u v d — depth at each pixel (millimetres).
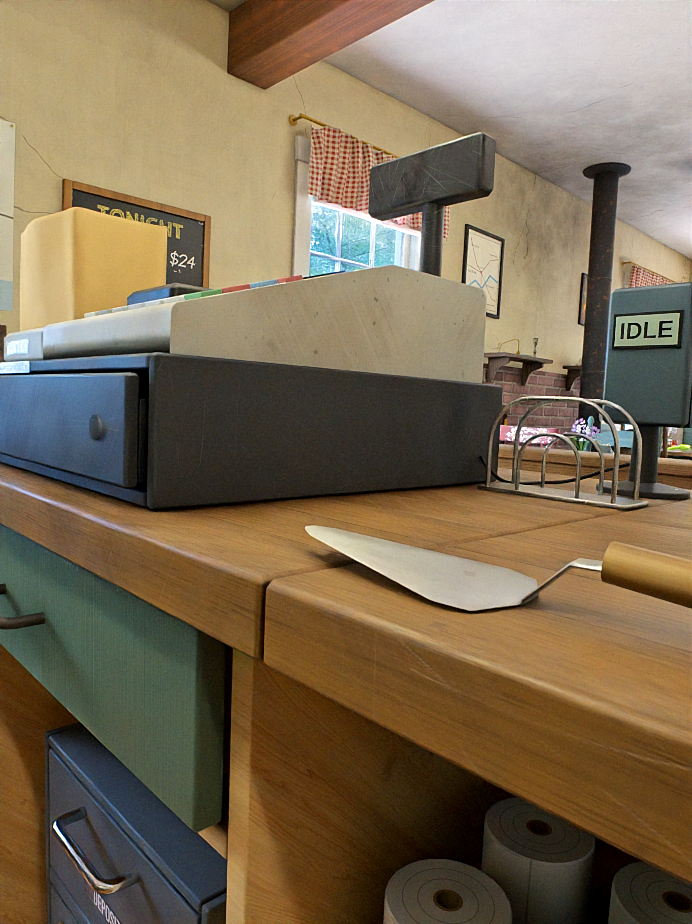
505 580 285
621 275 5322
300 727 368
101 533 402
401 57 2940
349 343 559
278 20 2406
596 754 173
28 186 2189
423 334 624
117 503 462
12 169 2147
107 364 475
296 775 370
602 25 2611
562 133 3659
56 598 496
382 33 2754
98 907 655
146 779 394
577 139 3728
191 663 350
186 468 444
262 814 355
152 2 2419
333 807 393
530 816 444
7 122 2119
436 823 471
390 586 278
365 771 411
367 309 570
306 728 372
